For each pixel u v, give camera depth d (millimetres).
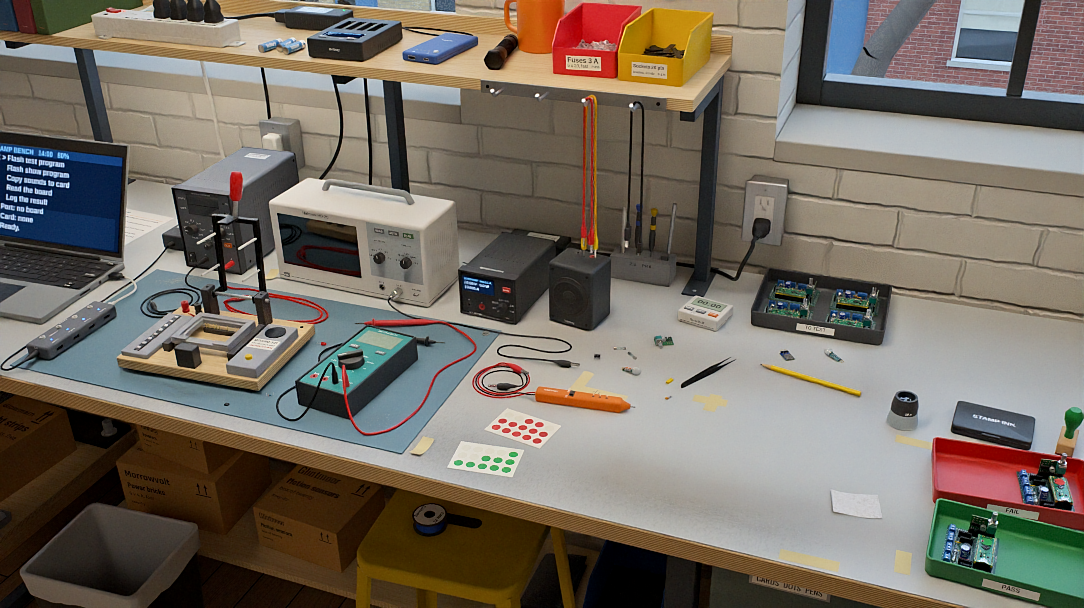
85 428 2669
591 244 1680
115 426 2675
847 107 1960
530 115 1971
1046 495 1333
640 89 1585
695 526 1317
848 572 1241
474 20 1883
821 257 1888
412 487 1430
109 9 1913
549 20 1739
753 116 1816
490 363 1663
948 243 1793
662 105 1556
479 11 1913
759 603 1341
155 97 2282
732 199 1900
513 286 1733
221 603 2455
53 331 1720
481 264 1781
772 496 1366
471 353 1680
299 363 1667
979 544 1252
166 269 1973
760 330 1742
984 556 1234
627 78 1618
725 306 1770
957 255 1796
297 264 1895
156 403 1577
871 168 1780
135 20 1869
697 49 1634
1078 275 1738
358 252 1825
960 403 1520
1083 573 1228
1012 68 1833
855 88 1938
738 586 1341
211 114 2247
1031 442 1437
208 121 2258
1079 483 1370
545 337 1727
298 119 2166
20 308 1818
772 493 1371
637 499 1364
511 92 1637
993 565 1238
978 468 1404
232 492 2367
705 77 1635
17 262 1978
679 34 1721
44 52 2396
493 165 2050
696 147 1880
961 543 1272
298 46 1800
